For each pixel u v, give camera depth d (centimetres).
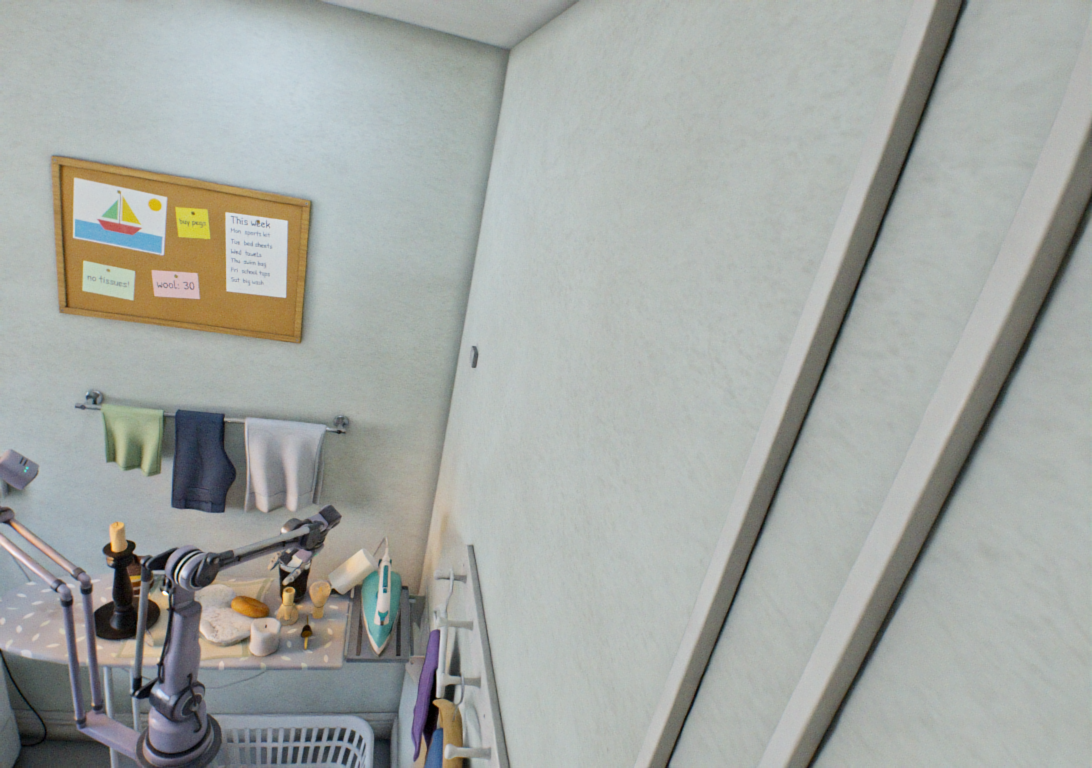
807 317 34.1
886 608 28.3
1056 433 22.4
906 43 29.3
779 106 41.7
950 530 26.1
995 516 24.3
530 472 93.0
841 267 32.2
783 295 39.0
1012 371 24.3
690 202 52.7
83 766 210.1
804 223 37.8
